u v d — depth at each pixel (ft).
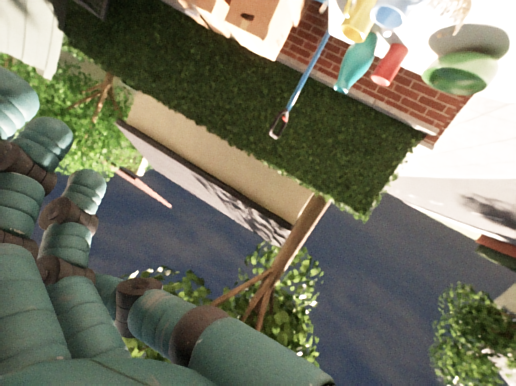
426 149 8.092
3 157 0.266
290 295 19.961
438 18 2.560
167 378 0.211
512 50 2.644
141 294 0.335
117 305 0.341
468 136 12.104
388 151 8.396
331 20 3.375
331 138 8.805
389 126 8.294
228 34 6.795
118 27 10.433
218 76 9.609
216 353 0.240
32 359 0.198
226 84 9.566
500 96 3.269
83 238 0.350
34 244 0.296
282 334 15.167
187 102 10.050
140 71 10.415
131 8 10.130
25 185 0.297
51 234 0.333
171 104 10.177
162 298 0.326
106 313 0.296
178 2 9.097
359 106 8.452
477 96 8.887
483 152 13.186
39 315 0.222
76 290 0.296
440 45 2.843
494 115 9.599
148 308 0.319
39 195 0.310
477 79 2.958
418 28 2.757
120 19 10.368
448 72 3.070
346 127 8.680
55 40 10.773
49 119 0.334
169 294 0.344
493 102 8.899
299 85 6.043
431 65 2.838
